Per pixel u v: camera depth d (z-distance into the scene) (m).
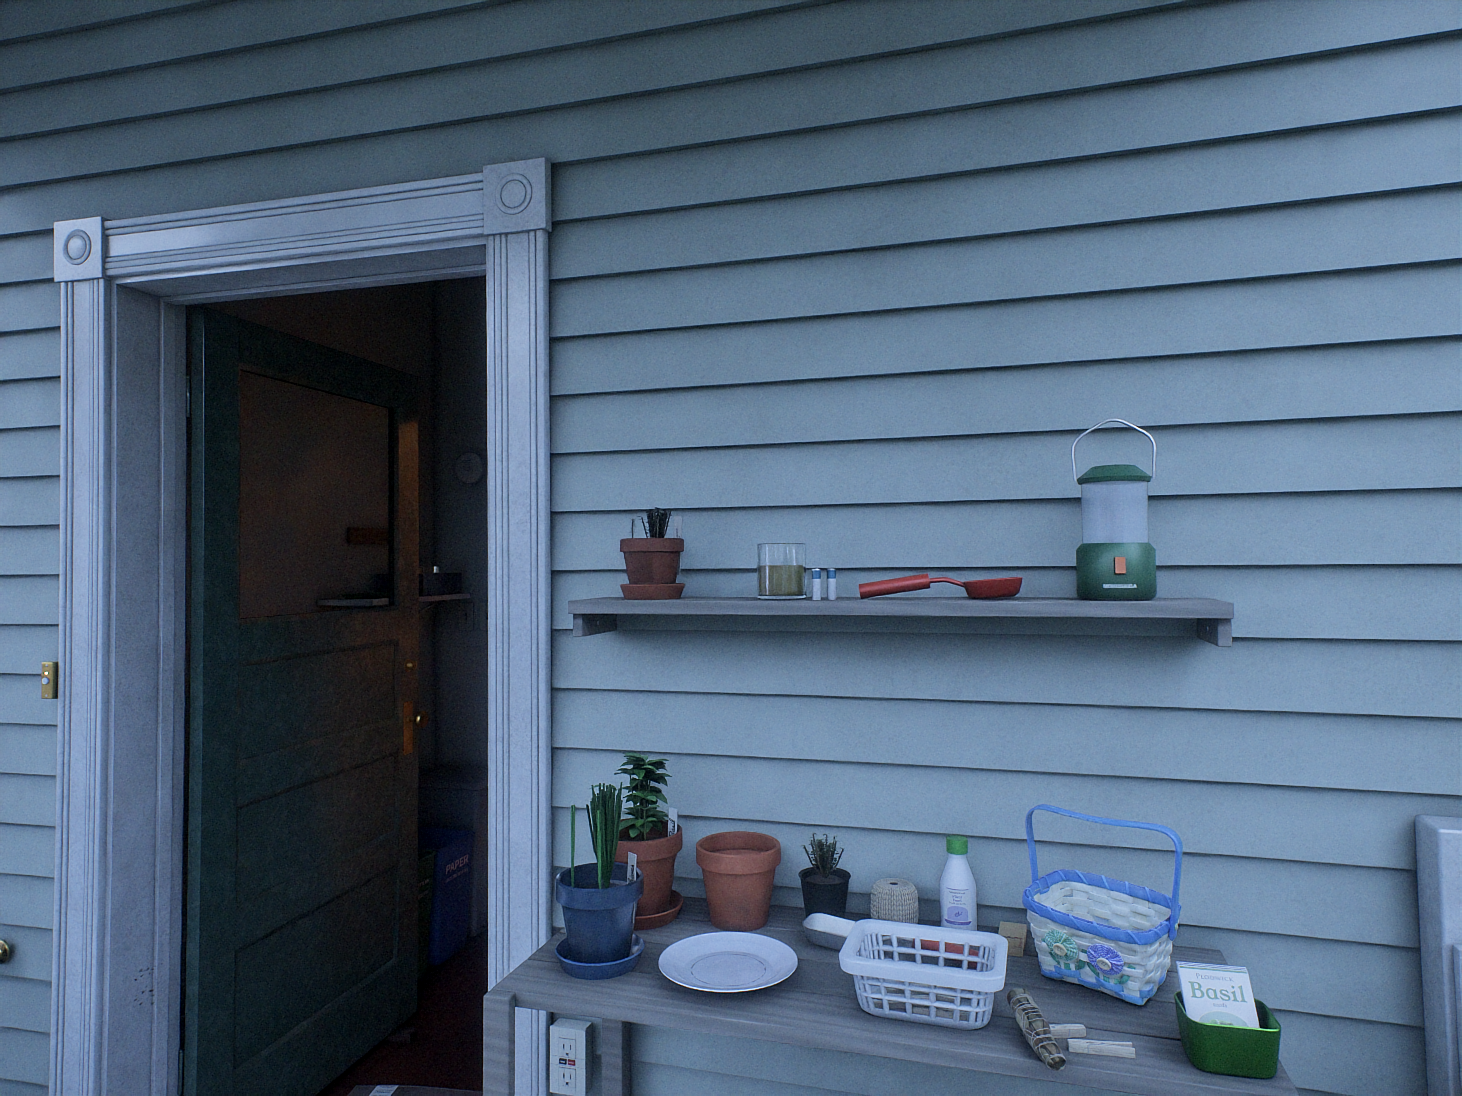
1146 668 1.513
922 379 1.628
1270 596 1.467
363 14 1.947
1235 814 1.474
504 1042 1.315
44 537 2.166
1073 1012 1.261
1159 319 1.519
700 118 1.743
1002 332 1.586
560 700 1.802
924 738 1.604
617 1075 1.689
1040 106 1.584
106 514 2.086
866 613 1.455
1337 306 1.450
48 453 2.162
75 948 2.074
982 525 1.589
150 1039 2.161
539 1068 1.757
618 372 1.775
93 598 2.078
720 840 1.640
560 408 1.816
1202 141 1.506
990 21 1.598
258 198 2.008
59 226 2.117
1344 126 1.462
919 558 1.609
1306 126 1.462
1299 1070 1.438
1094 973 1.293
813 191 1.682
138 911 2.133
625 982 1.358
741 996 1.311
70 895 2.080
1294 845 1.445
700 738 1.712
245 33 2.030
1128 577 1.380
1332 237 1.454
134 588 2.131
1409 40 1.437
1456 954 1.303
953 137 1.617
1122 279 1.529
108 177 2.142
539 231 1.796
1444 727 1.406
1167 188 1.518
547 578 1.784
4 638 2.191
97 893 2.057
